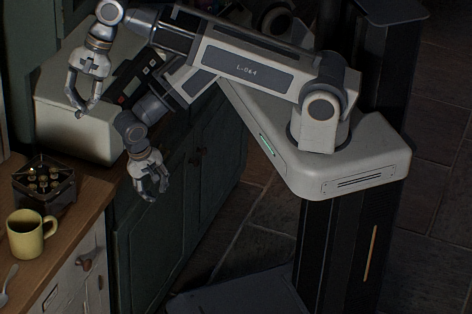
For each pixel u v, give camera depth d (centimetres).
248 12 235.6
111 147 254.7
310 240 279.5
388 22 221.4
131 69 264.2
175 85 235.3
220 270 342.1
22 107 248.3
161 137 279.1
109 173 257.2
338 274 271.3
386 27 221.7
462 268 347.3
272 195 372.5
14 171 241.1
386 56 227.1
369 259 269.1
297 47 211.5
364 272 272.0
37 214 217.9
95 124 250.5
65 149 260.4
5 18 232.3
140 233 281.5
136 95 261.4
